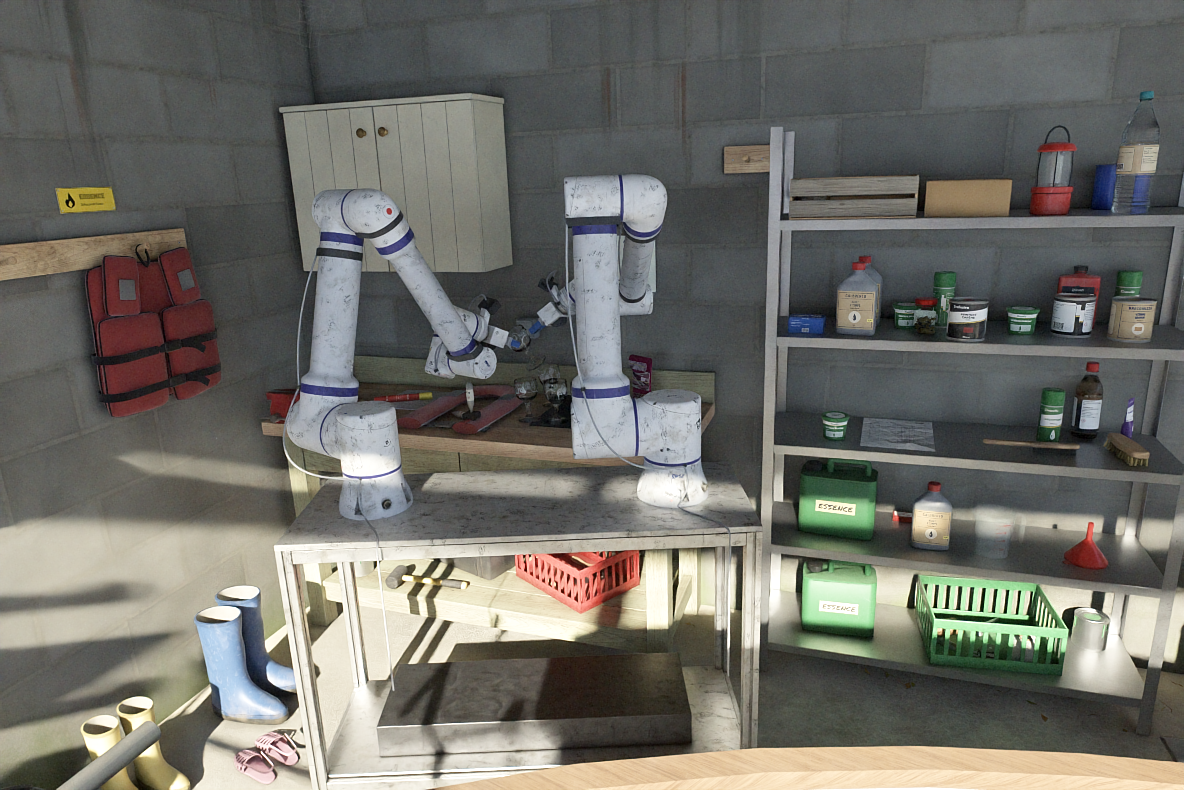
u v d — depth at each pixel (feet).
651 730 7.363
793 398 9.516
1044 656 8.641
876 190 7.509
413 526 6.744
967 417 8.924
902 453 8.066
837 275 8.970
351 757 7.391
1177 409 8.224
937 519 8.399
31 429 7.173
